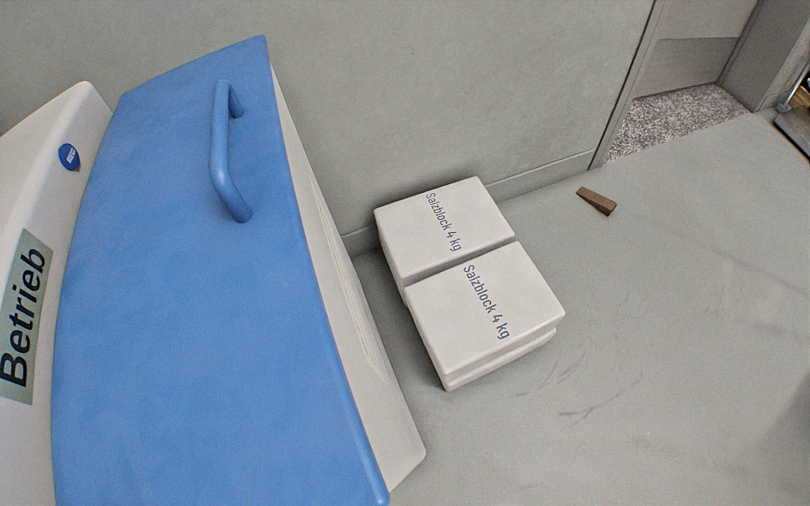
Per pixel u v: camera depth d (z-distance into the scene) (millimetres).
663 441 627
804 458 523
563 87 721
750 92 1249
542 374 738
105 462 119
